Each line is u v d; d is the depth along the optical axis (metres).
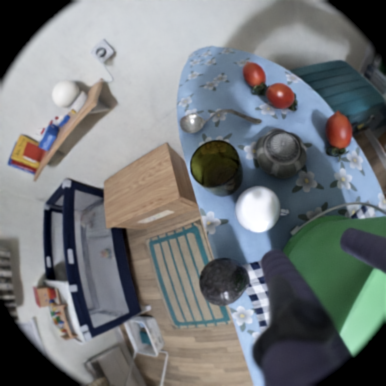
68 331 0.463
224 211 0.283
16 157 0.406
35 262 0.782
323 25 0.340
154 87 0.621
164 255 1.261
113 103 0.615
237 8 0.327
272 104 0.272
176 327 1.038
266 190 0.197
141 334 1.027
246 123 0.313
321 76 0.461
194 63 0.448
